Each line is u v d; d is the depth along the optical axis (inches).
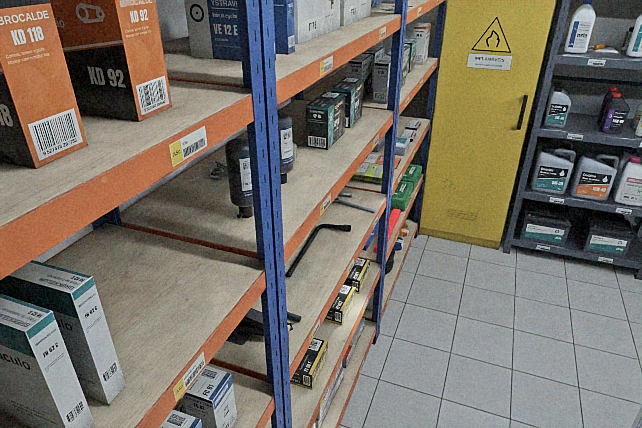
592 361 93.01
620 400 85.00
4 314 20.85
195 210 45.50
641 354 94.63
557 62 100.53
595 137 104.68
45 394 22.20
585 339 98.23
